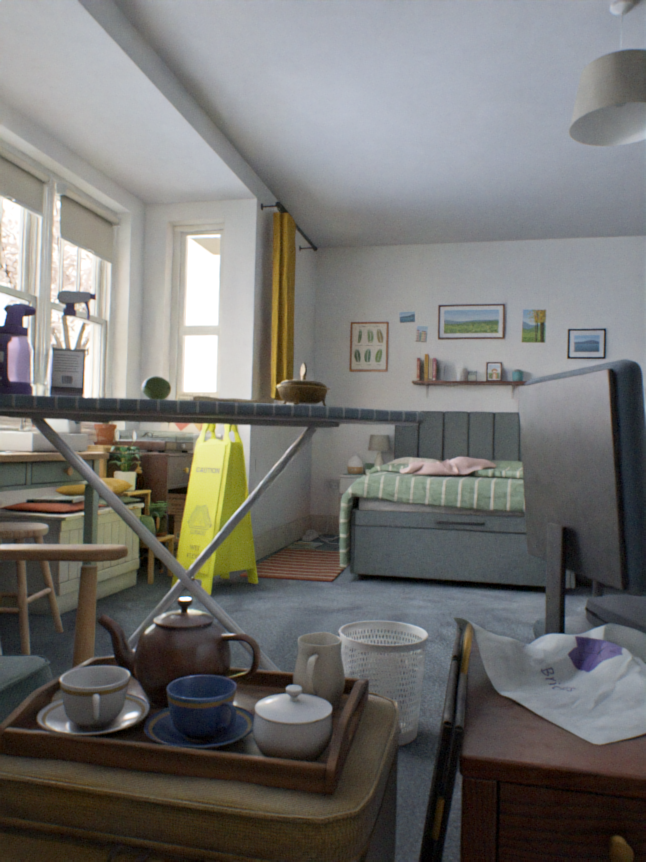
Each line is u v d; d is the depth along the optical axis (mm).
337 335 6171
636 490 1130
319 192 4849
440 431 5879
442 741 681
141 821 746
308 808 734
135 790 763
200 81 3387
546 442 1387
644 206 4952
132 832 751
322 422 1843
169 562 1782
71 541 3172
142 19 2896
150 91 3194
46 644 2658
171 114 3416
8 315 1669
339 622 3104
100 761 808
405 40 2999
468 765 680
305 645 974
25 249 3775
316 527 6157
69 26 2702
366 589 3827
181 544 3733
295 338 5580
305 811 728
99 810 757
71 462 1738
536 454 1437
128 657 1015
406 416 1879
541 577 3812
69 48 2856
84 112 3417
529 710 802
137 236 4635
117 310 4554
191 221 4705
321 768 760
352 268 6154
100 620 1029
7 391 1632
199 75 3332
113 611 3193
